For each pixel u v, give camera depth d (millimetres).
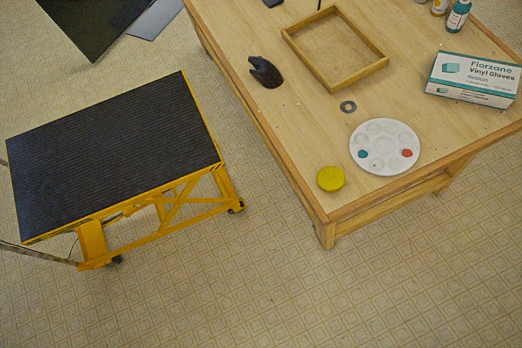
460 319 1584
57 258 1575
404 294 1650
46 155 1419
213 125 2122
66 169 1382
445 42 1121
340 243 1773
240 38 1230
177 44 2396
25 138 1462
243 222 1875
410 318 1610
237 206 1804
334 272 1725
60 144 1429
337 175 972
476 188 1792
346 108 1076
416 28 1155
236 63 1191
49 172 1387
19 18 2687
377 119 1037
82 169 1373
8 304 1865
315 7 1241
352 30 1176
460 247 1697
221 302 1737
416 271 1681
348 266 1727
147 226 1933
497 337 1542
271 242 1817
